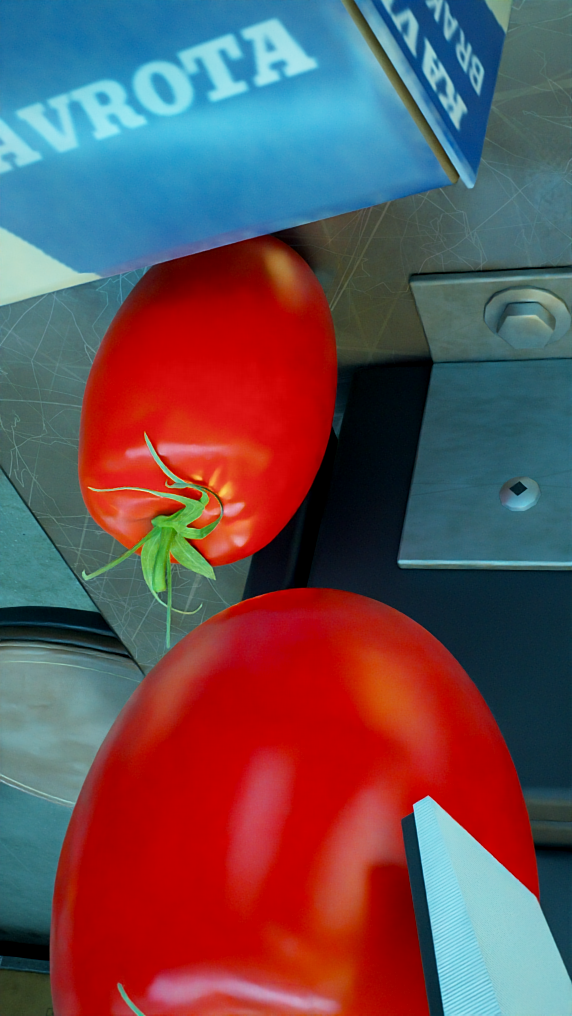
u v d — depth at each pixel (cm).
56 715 130.6
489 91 25.7
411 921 13.9
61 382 40.4
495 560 32.5
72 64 24.1
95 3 23.0
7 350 39.7
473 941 12.3
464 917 12.5
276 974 13.4
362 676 16.2
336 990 13.4
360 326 36.2
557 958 13.8
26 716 132.1
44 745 136.4
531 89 29.5
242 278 31.4
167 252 27.5
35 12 23.3
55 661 122.6
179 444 29.5
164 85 24.1
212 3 22.6
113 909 14.4
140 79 24.1
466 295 34.2
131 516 30.7
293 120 24.2
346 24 22.5
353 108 23.7
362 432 36.0
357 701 15.8
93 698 126.6
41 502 45.5
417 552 33.2
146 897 14.2
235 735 15.3
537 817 30.0
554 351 35.2
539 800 29.5
